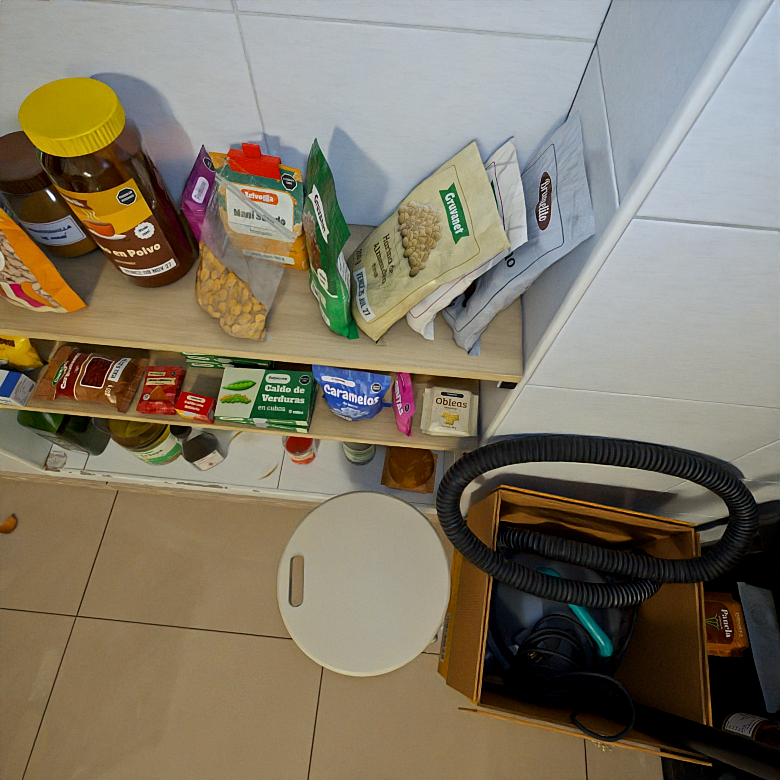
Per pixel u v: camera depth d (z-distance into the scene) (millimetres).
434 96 455
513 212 432
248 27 415
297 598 1205
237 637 1166
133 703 1105
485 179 452
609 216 339
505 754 1082
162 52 441
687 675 751
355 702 1117
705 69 238
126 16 417
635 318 420
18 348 747
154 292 562
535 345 496
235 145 523
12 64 465
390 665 772
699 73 243
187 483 1200
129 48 441
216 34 423
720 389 518
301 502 1242
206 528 1270
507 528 851
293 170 479
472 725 1103
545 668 791
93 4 411
